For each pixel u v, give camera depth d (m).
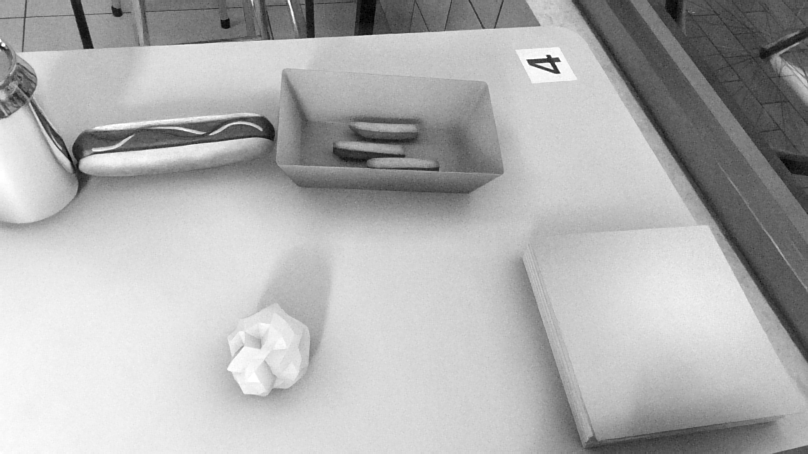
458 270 0.497
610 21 0.994
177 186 0.505
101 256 0.461
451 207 0.532
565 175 0.571
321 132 0.559
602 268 0.484
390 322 0.463
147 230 0.478
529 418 0.436
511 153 0.577
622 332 0.454
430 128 0.581
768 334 0.740
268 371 0.402
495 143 0.525
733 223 0.811
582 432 0.426
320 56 0.617
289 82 0.542
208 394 0.414
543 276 0.472
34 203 0.446
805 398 0.698
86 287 0.445
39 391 0.401
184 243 0.476
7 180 0.420
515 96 0.622
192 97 0.562
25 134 0.404
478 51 0.654
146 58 0.582
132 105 0.547
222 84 0.576
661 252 0.501
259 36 1.364
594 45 1.011
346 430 0.414
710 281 0.491
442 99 0.567
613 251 0.495
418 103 0.567
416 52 0.639
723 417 0.427
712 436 0.447
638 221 0.552
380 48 0.636
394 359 0.447
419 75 0.620
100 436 0.391
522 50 0.665
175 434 0.397
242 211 0.500
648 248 0.502
